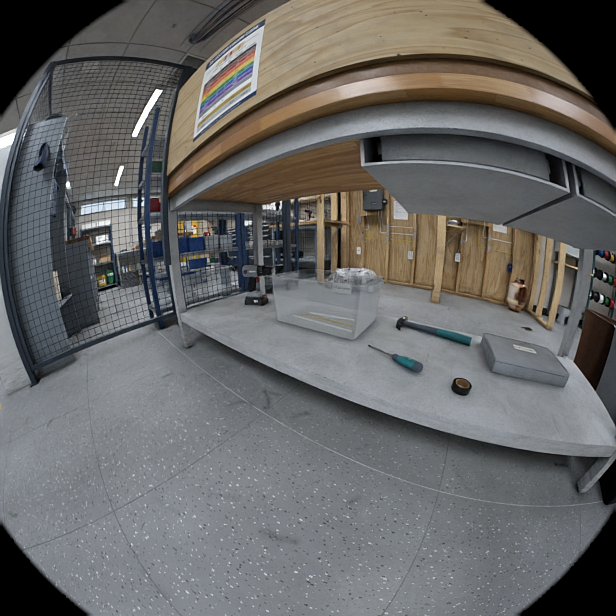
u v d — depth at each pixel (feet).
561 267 3.056
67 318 3.801
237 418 2.146
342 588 0.533
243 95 1.132
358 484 1.378
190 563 0.603
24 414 0.944
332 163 2.019
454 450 1.493
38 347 1.915
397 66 0.523
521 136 0.380
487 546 0.453
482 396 1.266
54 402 1.548
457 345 2.137
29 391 1.406
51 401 1.530
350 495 1.285
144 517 0.831
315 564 0.737
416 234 8.354
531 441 0.717
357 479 1.427
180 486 1.238
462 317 5.133
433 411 1.241
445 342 2.234
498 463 1.141
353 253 10.694
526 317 5.045
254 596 0.461
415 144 0.921
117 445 1.425
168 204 2.735
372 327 2.747
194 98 1.505
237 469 1.522
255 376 2.940
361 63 0.598
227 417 2.148
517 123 0.349
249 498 1.257
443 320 4.931
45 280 1.960
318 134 1.125
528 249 5.195
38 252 1.660
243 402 2.409
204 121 1.513
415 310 5.747
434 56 0.340
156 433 1.749
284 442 1.860
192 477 1.358
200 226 18.905
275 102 1.070
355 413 2.219
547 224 0.993
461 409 1.197
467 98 0.454
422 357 1.956
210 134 1.516
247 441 1.848
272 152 1.388
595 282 2.654
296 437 1.923
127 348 3.549
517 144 0.481
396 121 0.811
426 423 1.272
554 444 0.559
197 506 1.098
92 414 1.692
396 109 0.769
